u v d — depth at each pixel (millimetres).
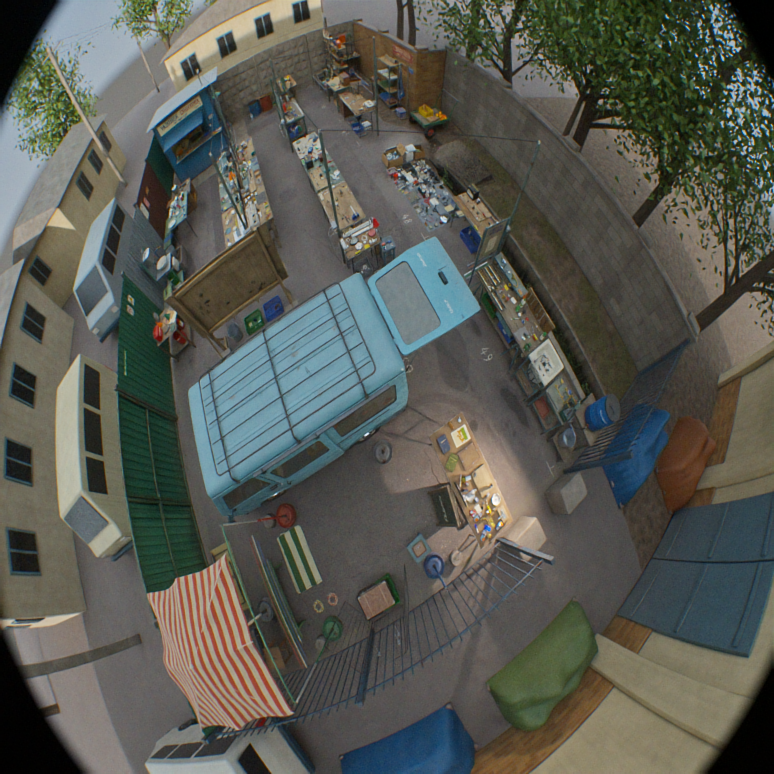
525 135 5349
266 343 3046
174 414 4586
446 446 3841
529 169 3703
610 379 4781
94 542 2758
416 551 3845
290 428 2709
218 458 2683
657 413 3872
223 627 2056
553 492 4004
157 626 2050
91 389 3402
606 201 4159
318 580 3914
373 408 4095
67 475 2443
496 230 4175
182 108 5181
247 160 6039
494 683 3196
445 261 3507
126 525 3271
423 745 2626
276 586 3505
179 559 3183
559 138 4499
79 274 3906
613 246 4442
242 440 2746
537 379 4727
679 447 3938
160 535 2992
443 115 7092
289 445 2827
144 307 4367
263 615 3598
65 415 2789
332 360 3019
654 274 3669
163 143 5497
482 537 3463
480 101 6040
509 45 5284
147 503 2972
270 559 3677
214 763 1440
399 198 6327
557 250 5751
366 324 3157
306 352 3056
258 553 3656
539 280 5486
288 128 6899
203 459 2683
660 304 3734
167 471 3817
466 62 5599
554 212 5677
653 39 1691
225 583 2297
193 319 3926
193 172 6994
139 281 4311
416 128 7381
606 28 1959
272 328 3177
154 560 2625
